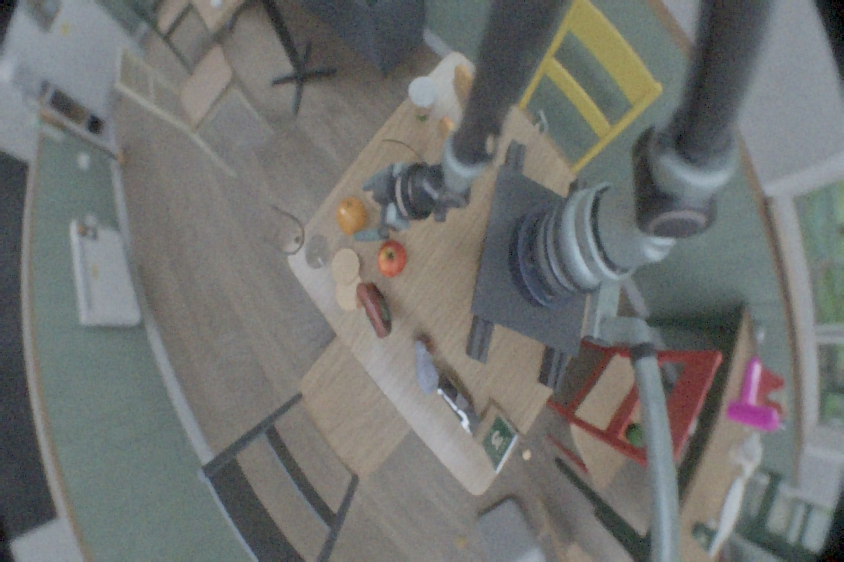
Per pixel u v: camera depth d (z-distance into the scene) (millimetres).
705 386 332
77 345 564
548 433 1149
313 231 482
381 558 1094
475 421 404
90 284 718
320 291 472
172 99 1382
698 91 63
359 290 363
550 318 417
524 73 111
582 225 246
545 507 1109
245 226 1261
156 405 945
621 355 724
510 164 449
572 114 908
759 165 284
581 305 418
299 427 1162
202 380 1181
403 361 459
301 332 1207
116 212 1183
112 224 1104
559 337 413
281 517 1112
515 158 458
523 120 503
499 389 453
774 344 362
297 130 1311
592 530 1081
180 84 1394
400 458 1148
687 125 81
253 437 479
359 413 733
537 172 491
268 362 1193
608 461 704
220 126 1331
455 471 439
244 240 1254
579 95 613
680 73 418
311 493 535
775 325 347
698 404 328
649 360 171
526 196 437
